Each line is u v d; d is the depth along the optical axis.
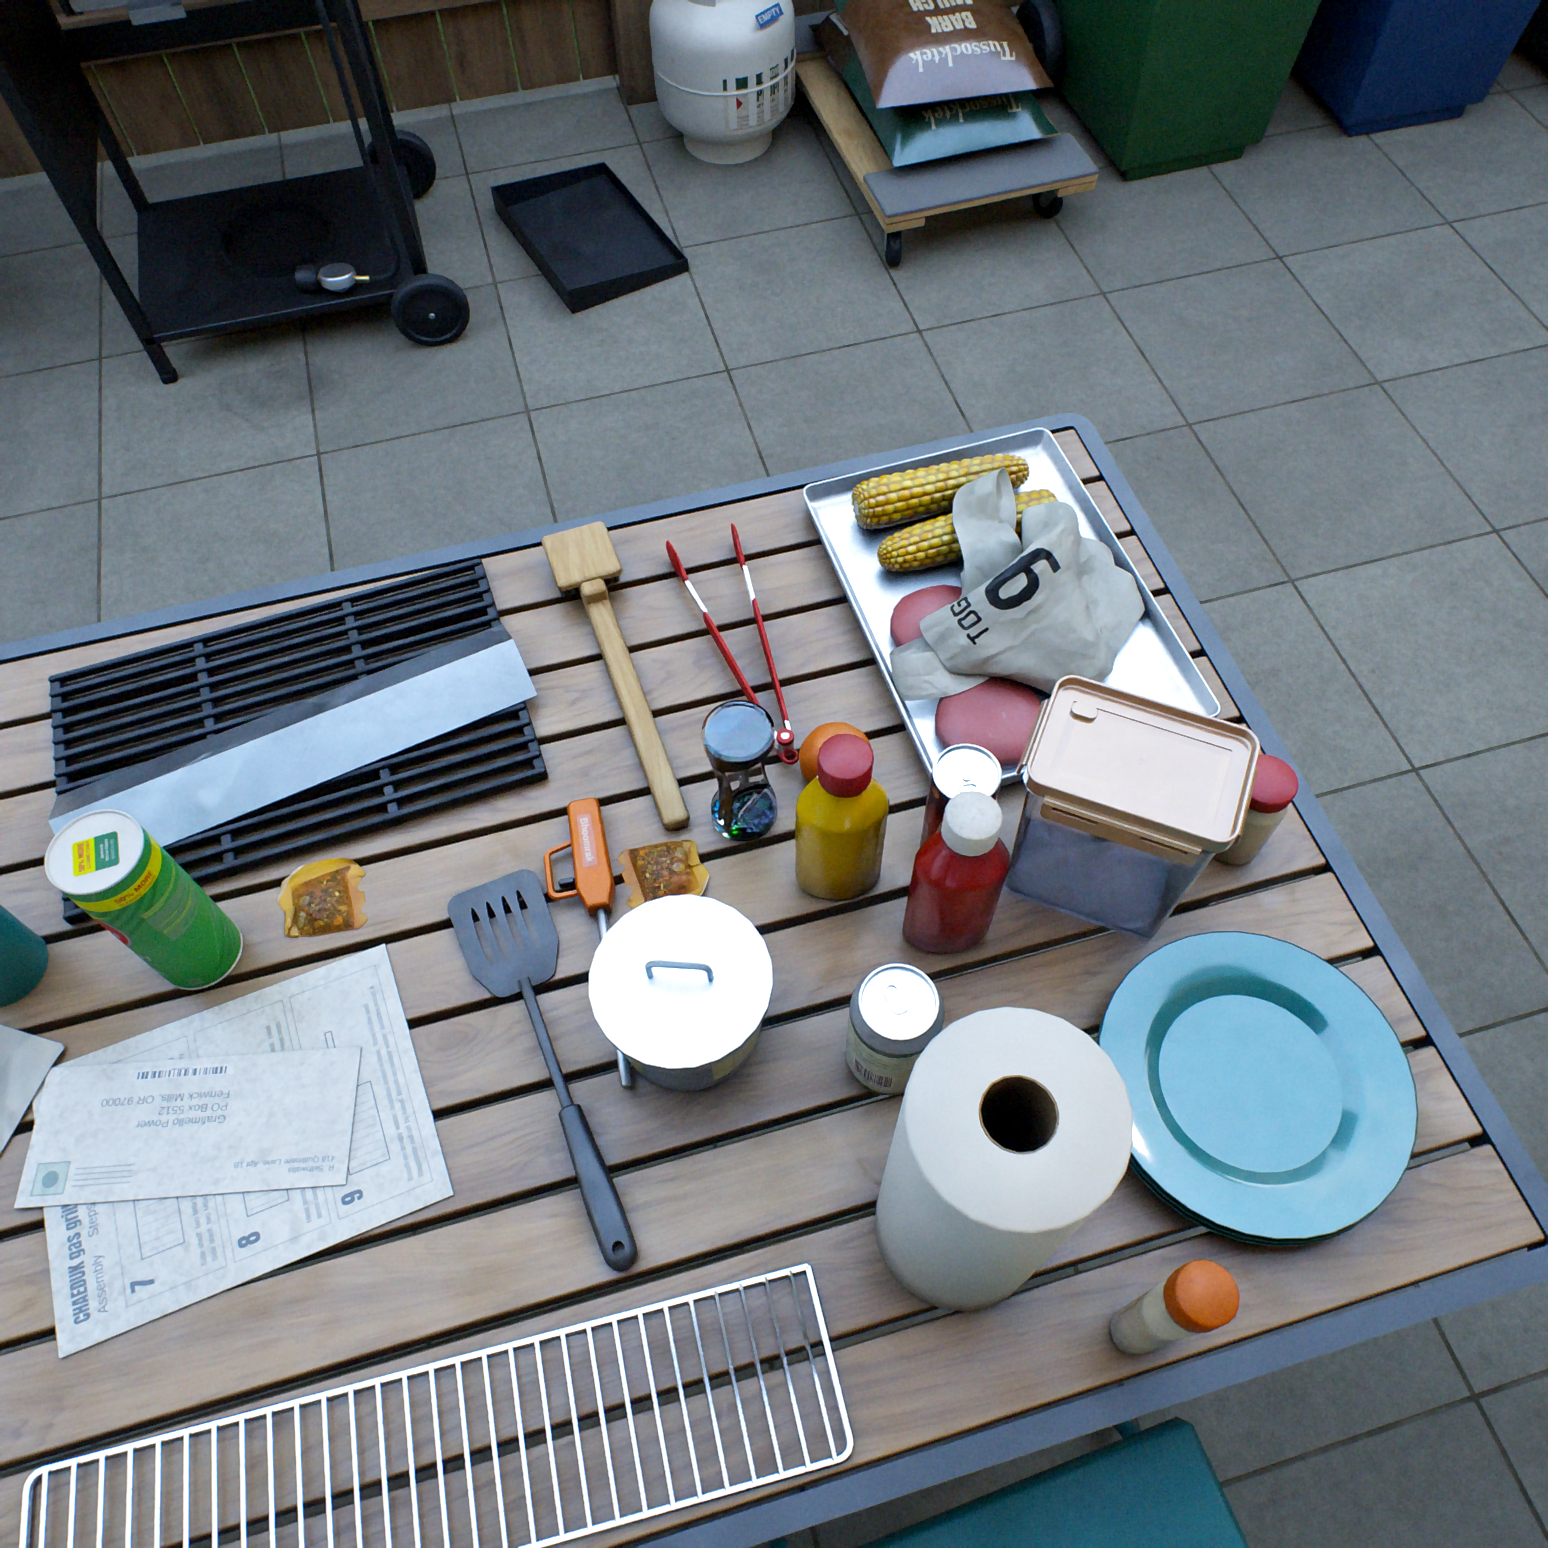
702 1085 0.914
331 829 1.051
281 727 1.055
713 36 2.477
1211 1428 1.440
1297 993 0.931
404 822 1.054
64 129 2.132
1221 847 0.822
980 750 0.943
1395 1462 1.419
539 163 2.765
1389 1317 0.839
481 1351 0.832
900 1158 0.673
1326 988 0.930
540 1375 0.821
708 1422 0.813
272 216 2.497
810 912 1.006
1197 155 2.681
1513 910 1.778
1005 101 2.452
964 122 2.443
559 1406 0.819
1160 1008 0.926
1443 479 2.221
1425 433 2.282
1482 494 2.201
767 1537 0.778
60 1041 0.956
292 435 2.323
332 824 1.054
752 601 1.148
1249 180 2.694
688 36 2.487
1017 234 2.607
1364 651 2.023
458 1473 0.799
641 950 0.887
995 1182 0.619
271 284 2.385
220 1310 0.853
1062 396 2.348
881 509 1.181
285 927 1.002
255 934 1.001
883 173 2.475
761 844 1.049
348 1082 0.931
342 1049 0.945
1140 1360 0.828
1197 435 2.288
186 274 2.404
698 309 2.495
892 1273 0.857
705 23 2.474
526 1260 0.867
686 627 1.160
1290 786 0.944
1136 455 2.264
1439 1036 0.942
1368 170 2.706
